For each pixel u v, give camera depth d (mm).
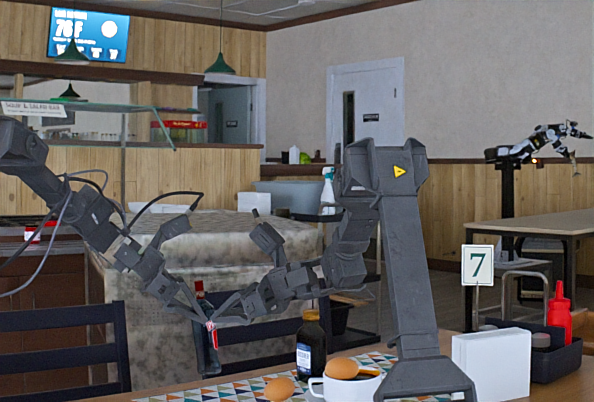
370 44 8540
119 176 4034
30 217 3527
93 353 1544
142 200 4117
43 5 7989
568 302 1397
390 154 859
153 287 1102
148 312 1878
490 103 7228
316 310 1373
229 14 9263
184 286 1143
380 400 701
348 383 1176
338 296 5979
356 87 8676
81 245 2951
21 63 7502
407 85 8071
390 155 858
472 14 7457
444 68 7694
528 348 1259
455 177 7498
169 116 8988
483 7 7357
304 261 1153
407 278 782
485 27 7325
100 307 1578
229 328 1791
